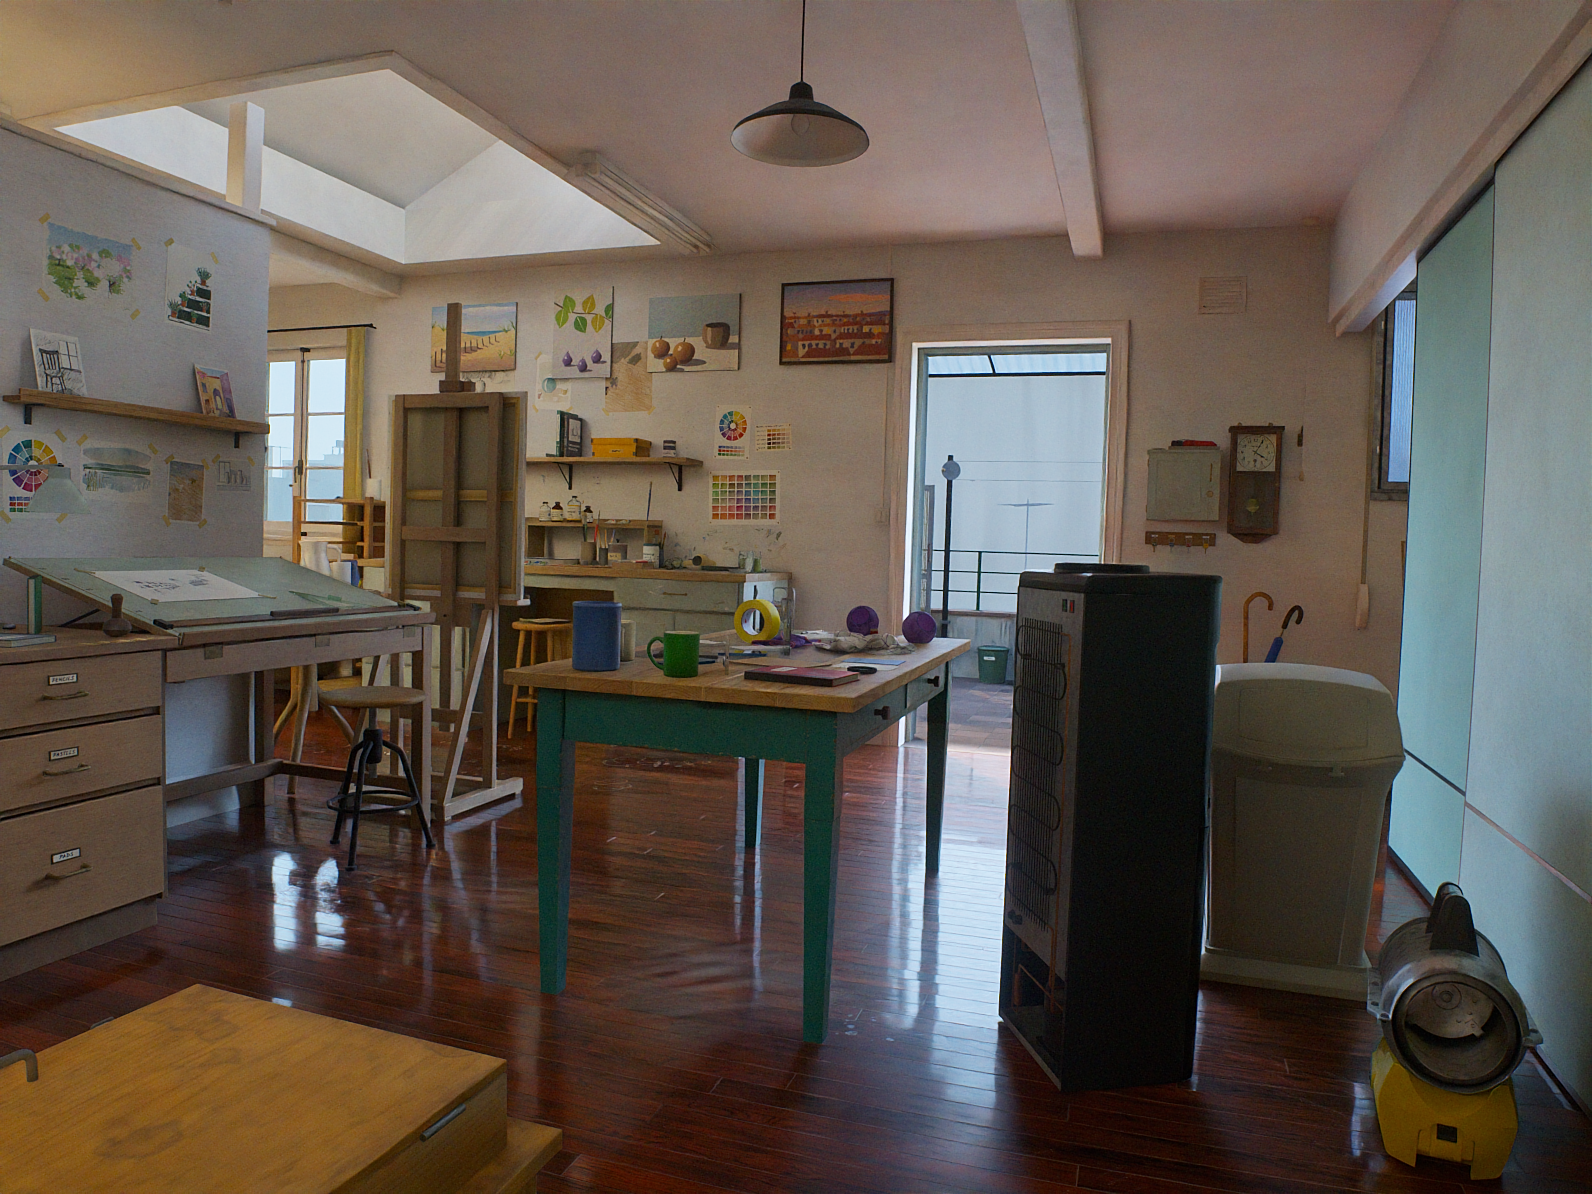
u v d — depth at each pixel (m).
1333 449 4.882
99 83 3.628
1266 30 3.071
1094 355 6.322
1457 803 2.932
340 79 4.896
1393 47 3.121
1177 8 2.974
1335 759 2.446
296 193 5.264
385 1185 0.901
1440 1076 1.697
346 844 3.468
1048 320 5.268
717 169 4.460
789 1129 1.852
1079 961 1.986
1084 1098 1.983
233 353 3.774
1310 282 4.887
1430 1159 1.772
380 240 5.881
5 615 3.011
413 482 4.229
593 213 5.686
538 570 5.388
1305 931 2.515
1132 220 4.943
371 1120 0.947
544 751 2.352
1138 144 4.011
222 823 3.647
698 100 3.753
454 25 3.213
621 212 4.808
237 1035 1.095
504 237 5.863
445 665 4.152
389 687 3.484
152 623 2.727
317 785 4.264
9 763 2.260
